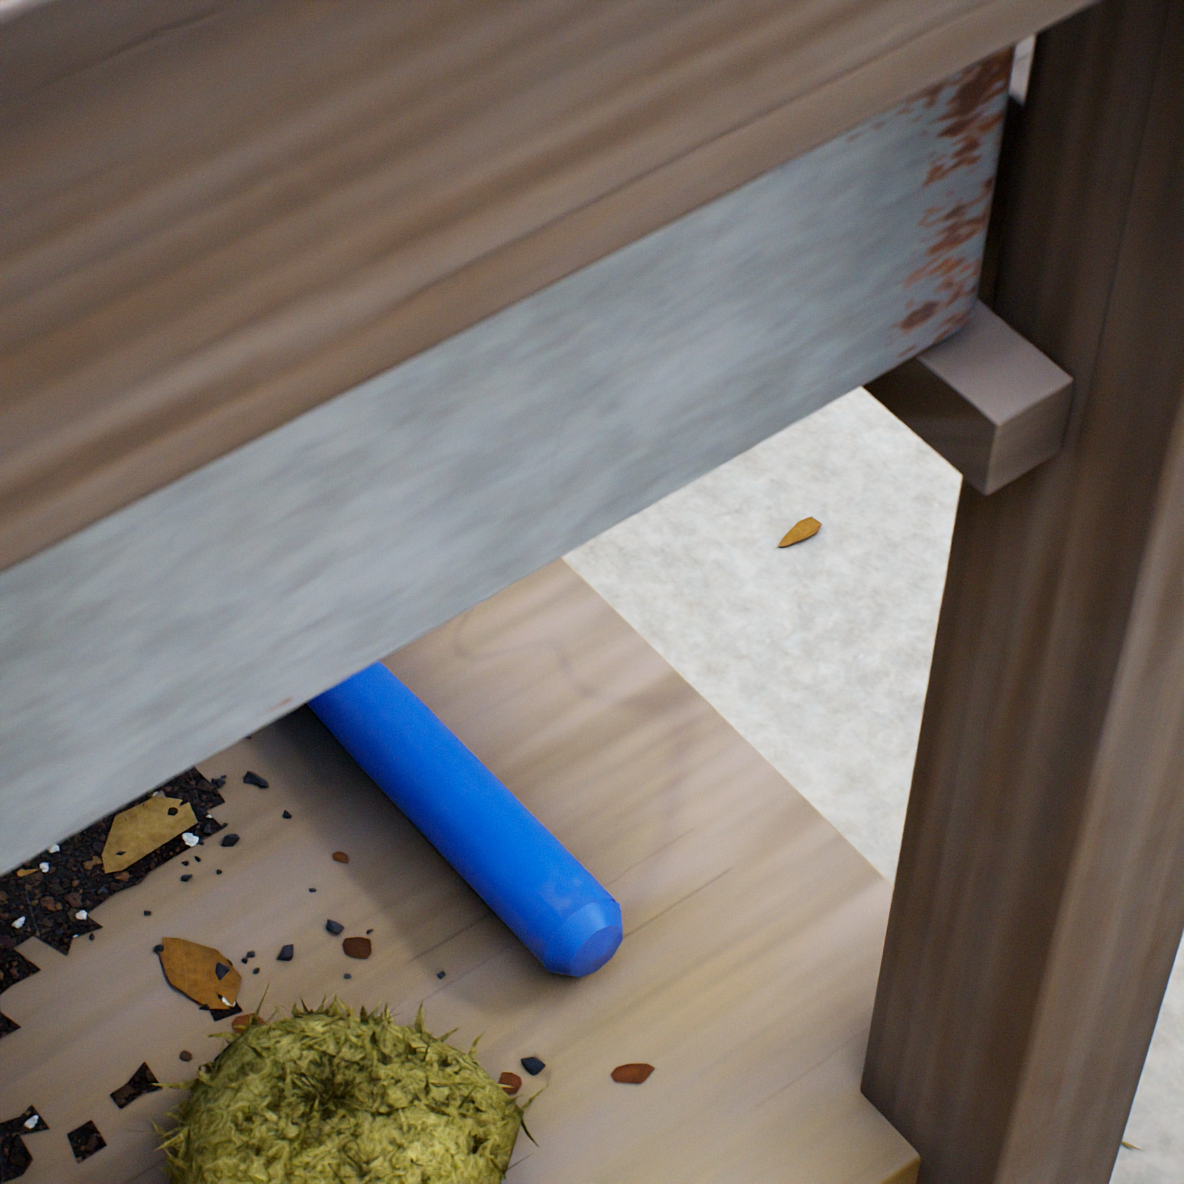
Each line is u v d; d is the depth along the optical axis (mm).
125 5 320
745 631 1079
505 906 811
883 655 1074
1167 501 572
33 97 320
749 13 388
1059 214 555
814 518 1111
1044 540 608
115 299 347
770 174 505
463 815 822
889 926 742
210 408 370
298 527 483
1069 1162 784
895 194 532
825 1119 794
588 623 900
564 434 514
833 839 852
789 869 845
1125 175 534
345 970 820
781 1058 805
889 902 838
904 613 1086
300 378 377
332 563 495
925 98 520
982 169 545
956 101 526
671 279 505
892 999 759
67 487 362
